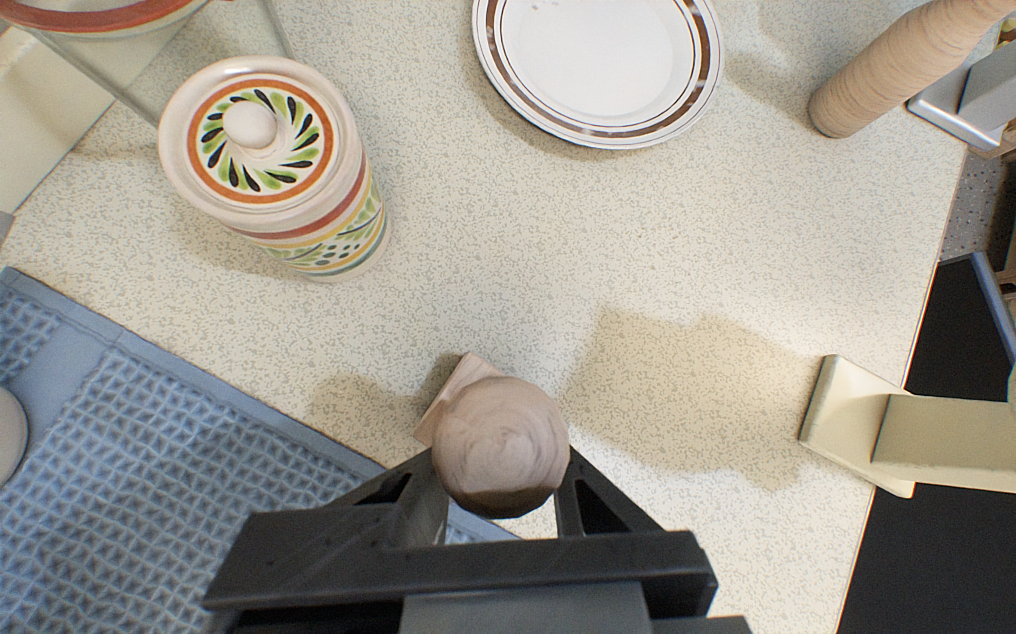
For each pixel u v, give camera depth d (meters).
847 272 0.294
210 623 0.068
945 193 0.319
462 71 0.289
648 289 0.274
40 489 0.210
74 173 0.244
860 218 0.305
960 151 0.328
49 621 0.200
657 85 0.297
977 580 0.677
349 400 0.238
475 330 0.254
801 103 0.319
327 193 0.161
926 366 0.702
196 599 0.208
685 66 0.297
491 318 0.257
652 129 0.279
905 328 0.291
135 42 0.248
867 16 0.345
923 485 0.736
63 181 0.242
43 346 0.222
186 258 0.242
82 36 0.224
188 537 0.213
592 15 0.302
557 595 0.066
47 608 0.201
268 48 0.274
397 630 0.075
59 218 0.238
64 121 0.235
